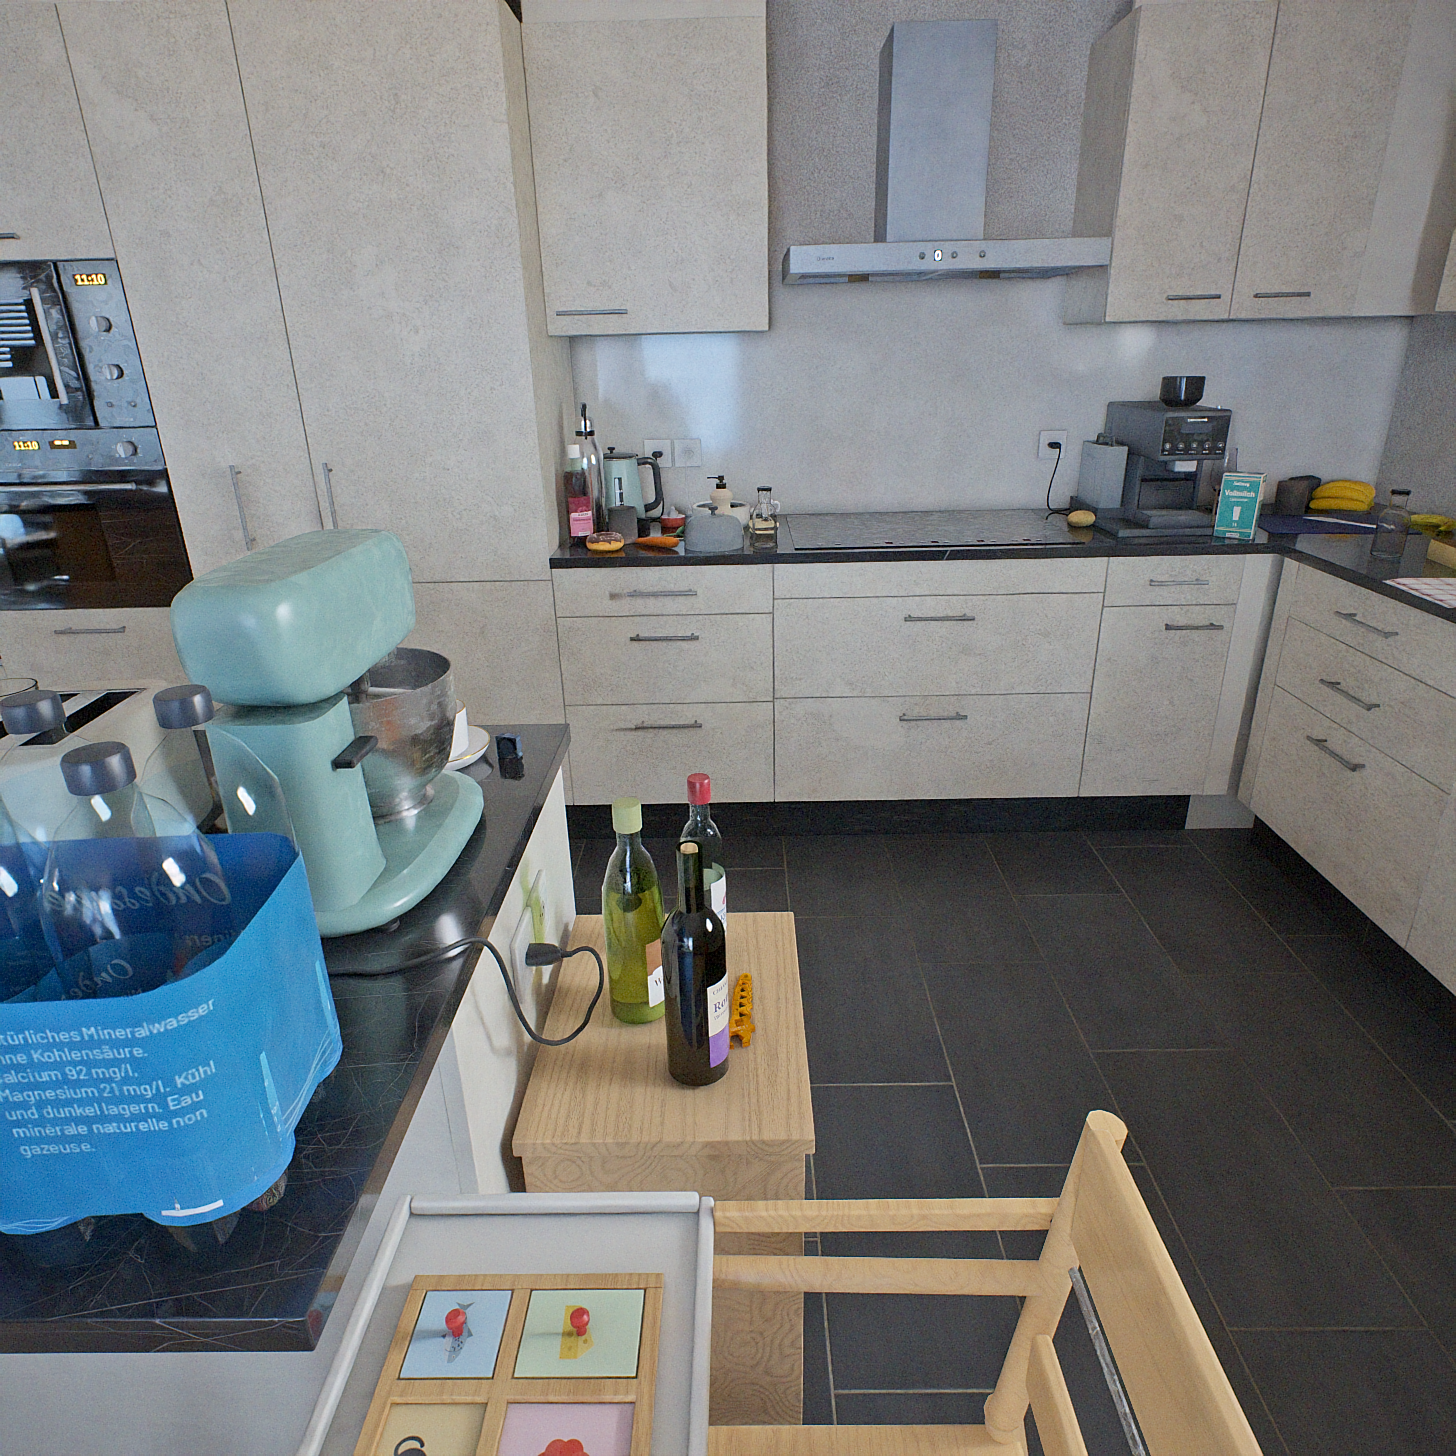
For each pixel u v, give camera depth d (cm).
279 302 230.9
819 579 255.6
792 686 267.2
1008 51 260.4
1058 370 290.6
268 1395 108.0
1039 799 287.0
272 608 78.3
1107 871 268.9
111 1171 53.8
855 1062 200.2
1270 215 243.1
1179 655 262.8
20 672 267.6
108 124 217.1
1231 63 230.9
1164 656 262.9
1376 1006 212.9
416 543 252.9
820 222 276.5
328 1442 61.2
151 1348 56.1
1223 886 260.3
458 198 222.1
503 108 215.2
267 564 86.4
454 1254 73.7
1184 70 231.5
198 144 218.4
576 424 264.1
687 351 289.4
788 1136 102.4
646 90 234.1
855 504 306.4
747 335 287.6
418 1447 60.4
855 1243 160.1
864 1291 73.2
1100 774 276.7
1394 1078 192.4
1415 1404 134.1
